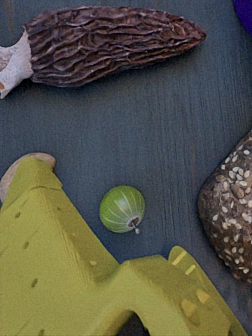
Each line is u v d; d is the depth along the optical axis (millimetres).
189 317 53
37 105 130
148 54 132
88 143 138
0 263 66
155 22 130
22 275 63
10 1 130
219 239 138
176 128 157
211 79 170
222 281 158
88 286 56
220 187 141
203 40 157
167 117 156
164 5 163
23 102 128
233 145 171
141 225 143
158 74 156
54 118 133
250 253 133
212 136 166
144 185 146
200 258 154
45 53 108
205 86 167
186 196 155
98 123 140
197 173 159
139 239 142
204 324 51
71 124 135
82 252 64
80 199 133
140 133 148
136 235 142
